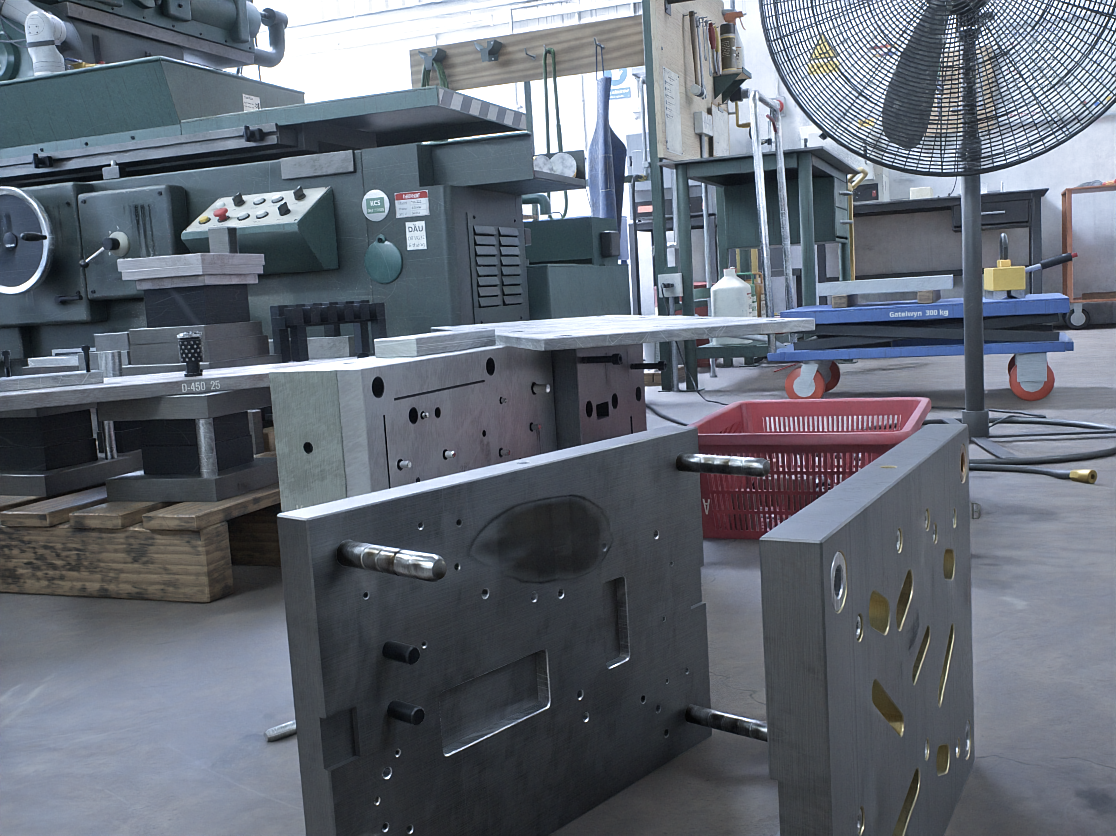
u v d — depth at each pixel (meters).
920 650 0.760
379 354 1.324
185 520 1.572
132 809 0.944
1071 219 6.291
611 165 5.809
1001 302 3.245
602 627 0.895
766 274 3.512
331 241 2.924
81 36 3.877
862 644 0.609
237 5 4.600
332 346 2.722
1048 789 0.879
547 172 2.907
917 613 0.734
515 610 0.818
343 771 0.702
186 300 2.215
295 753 1.041
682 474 0.973
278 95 3.569
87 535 1.653
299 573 0.688
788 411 2.170
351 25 8.351
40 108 3.263
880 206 6.569
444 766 0.768
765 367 5.102
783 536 0.554
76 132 3.262
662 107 4.119
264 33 8.701
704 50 4.583
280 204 2.907
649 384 4.523
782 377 4.553
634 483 0.921
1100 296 6.418
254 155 3.169
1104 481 2.062
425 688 0.753
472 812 0.790
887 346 3.587
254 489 1.755
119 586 1.644
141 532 1.616
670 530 0.962
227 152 3.137
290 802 0.939
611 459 0.898
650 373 4.515
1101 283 6.788
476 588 0.787
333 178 2.928
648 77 4.131
